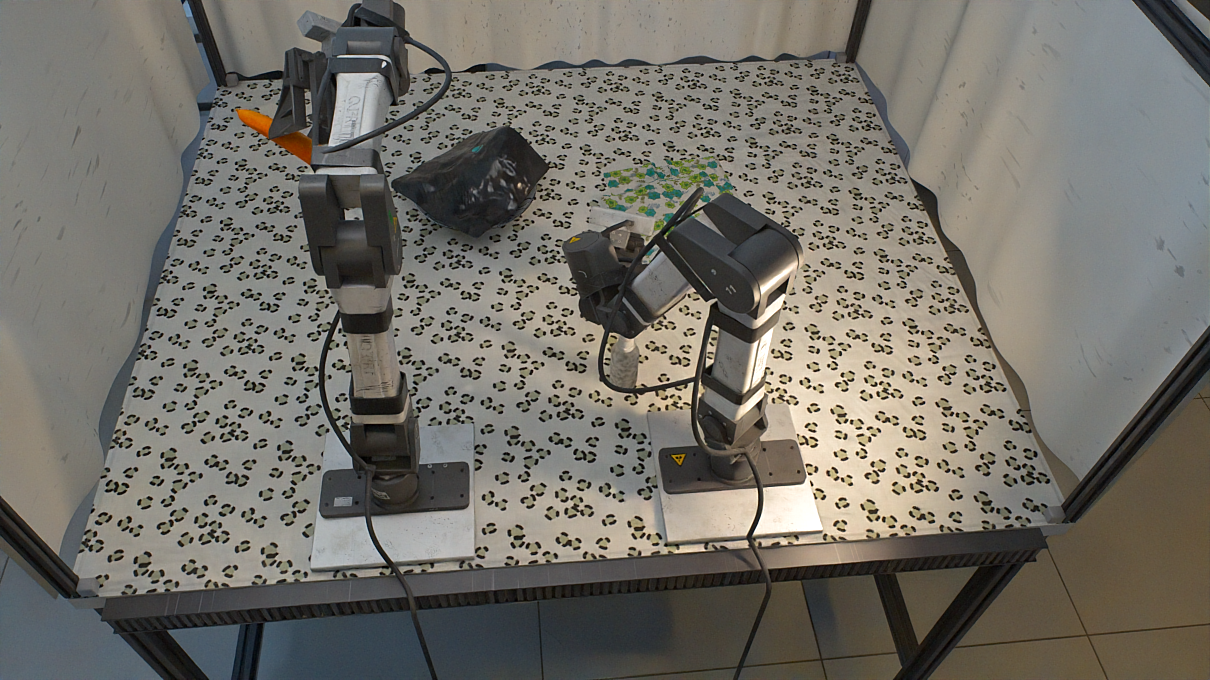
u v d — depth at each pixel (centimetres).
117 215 139.5
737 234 101.3
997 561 123.6
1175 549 213.5
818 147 175.1
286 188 164.8
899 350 142.6
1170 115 103.8
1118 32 111.7
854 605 203.3
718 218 102.1
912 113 172.3
